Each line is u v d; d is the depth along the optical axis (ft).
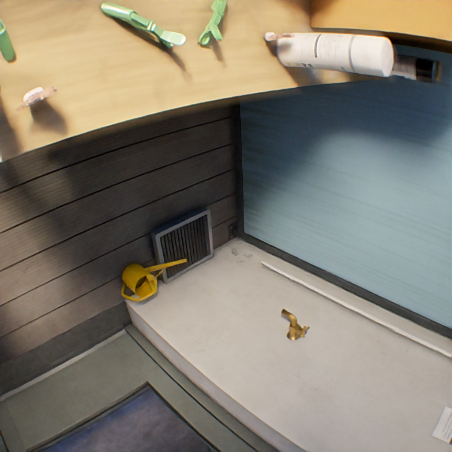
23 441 3.058
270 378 3.707
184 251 5.515
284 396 3.449
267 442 3.373
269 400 3.418
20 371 3.921
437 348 3.580
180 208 5.353
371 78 2.703
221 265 5.833
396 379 3.395
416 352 3.702
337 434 2.884
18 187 3.360
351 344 4.042
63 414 3.620
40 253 3.819
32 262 3.760
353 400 3.256
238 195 5.950
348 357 3.853
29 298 3.838
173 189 5.127
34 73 0.909
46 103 0.985
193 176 5.332
